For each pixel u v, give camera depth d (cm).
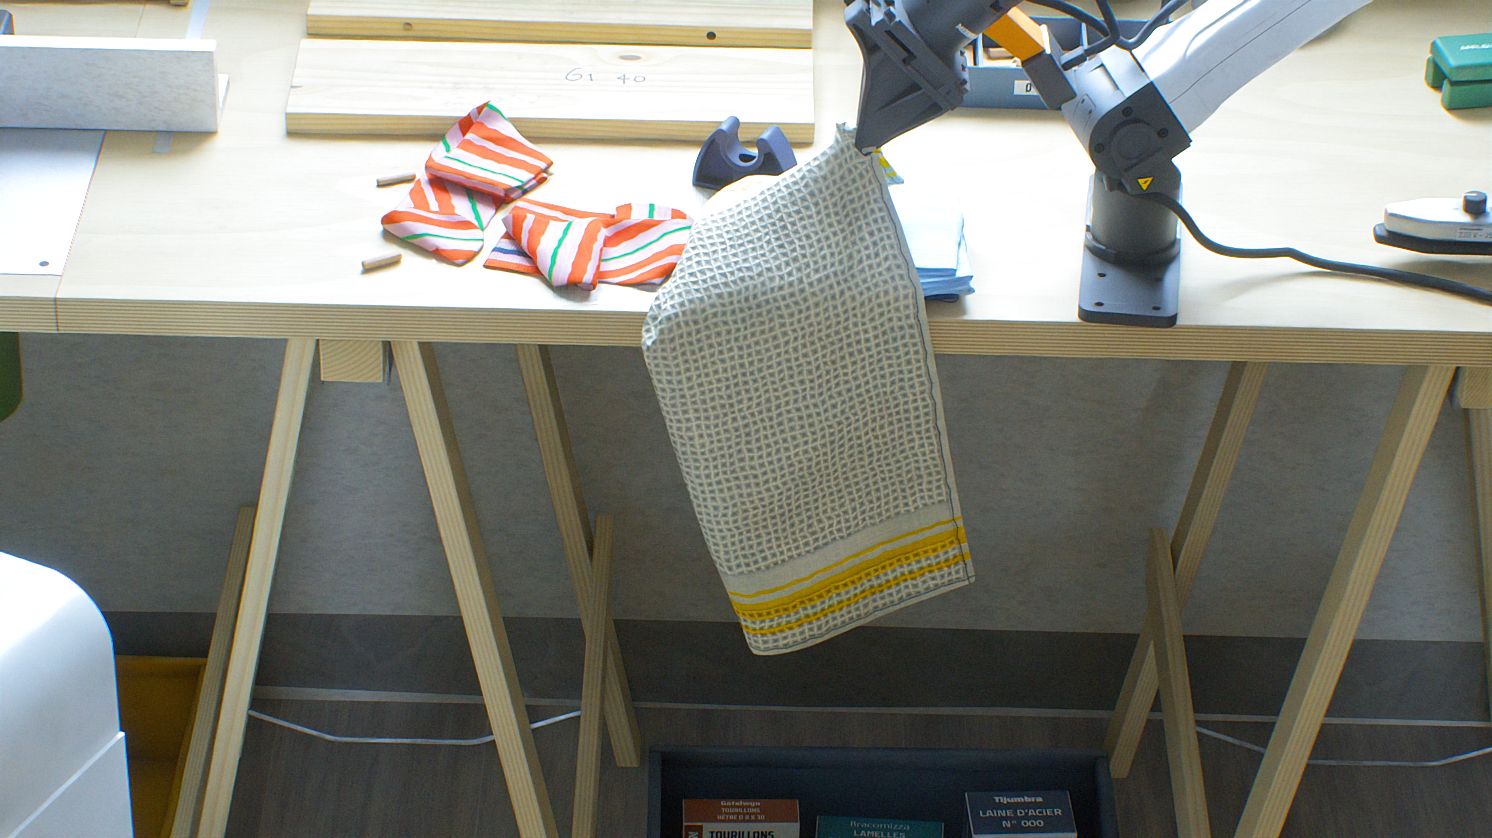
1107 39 270.0
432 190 287.6
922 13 267.0
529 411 350.0
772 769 340.1
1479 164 295.4
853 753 338.8
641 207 286.2
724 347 274.0
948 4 266.3
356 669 365.8
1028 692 366.9
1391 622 362.4
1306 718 298.0
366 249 280.7
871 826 337.0
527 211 284.5
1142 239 278.5
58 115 293.6
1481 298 278.4
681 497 355.0
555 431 340.1
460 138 293.7
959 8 266.2
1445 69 301.6
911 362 276.3
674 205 287.0
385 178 288.2
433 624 362.9
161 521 356.7
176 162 290.6
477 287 276.7
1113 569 359.2
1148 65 273.2
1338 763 332.6
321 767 359.3
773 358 274.8
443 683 366.6
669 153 293.6
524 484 354.3
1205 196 290.2
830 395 276.7
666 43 308.3
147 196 286.2
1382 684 366.2
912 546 285.7
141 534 357.5
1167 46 273.5
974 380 348.0
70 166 289.7
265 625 351.9
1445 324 275.8
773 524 280.9
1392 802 359.0
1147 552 358.1
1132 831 354.5
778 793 341.5
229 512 356.2
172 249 280.0
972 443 351.7
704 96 297.5
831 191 274.8
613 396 349.1
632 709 361.0
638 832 352.5
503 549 358.3
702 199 287.9
